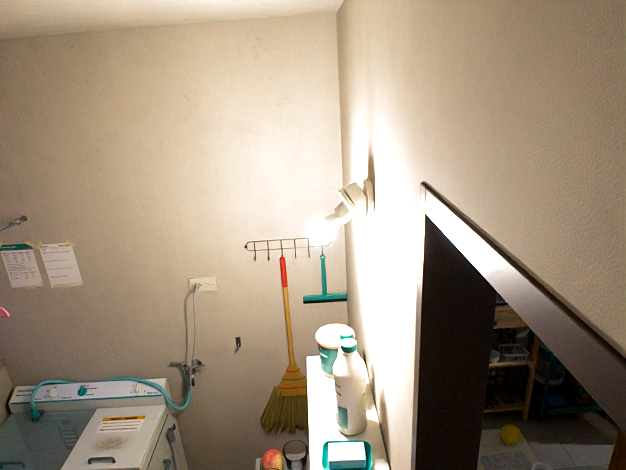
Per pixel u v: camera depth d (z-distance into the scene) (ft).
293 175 5.768
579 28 0.749
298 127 5.546
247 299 6.415
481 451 5.730
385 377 3.245
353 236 4.895
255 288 6.354
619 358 0.698
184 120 5.477
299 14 4.989
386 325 3.044
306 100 5.430
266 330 6.615
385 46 2.418
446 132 1.500
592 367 0.760
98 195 5.794
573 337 0.812
